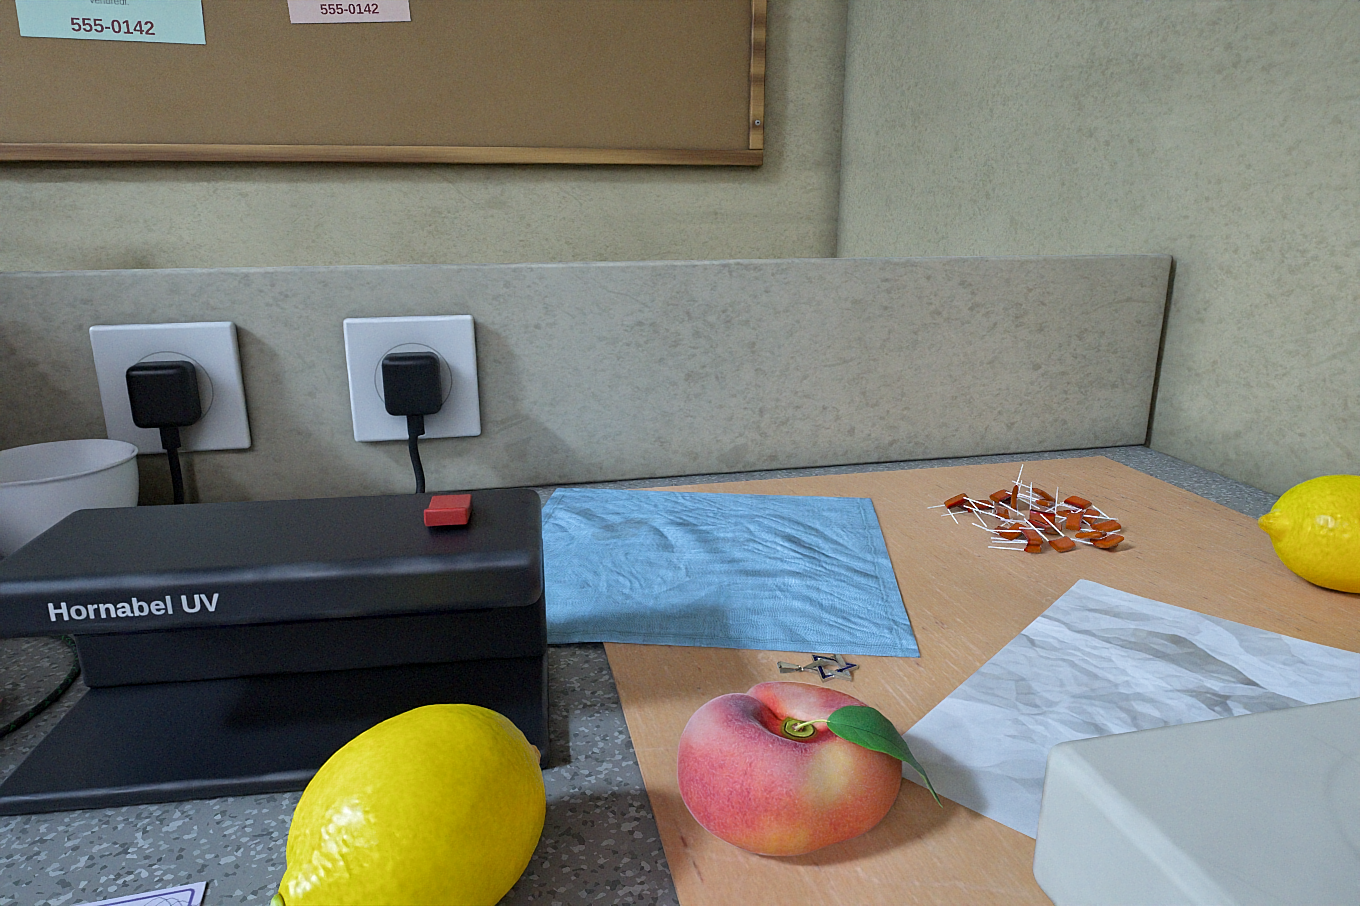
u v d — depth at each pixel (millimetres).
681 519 569
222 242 1200
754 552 516
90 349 557
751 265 636
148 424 545
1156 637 415
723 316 642
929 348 684
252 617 304
